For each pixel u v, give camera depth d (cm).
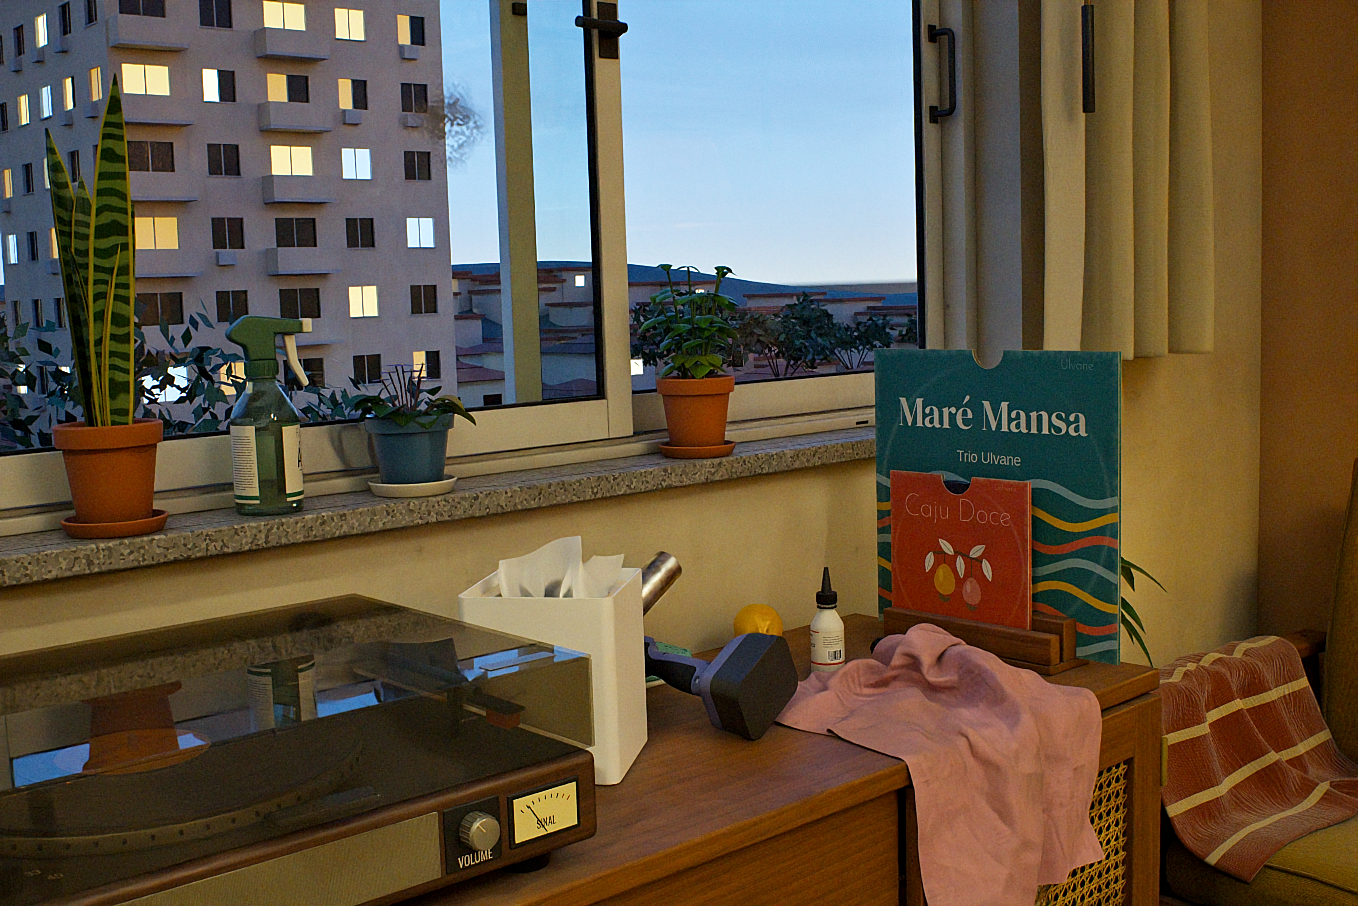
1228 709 202.3
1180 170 203.5
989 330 207.0
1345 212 236.0
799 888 117.5
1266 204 245.9
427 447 139.0
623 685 122.2
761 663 130.4
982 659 137.8
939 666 143.1
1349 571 218.8
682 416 163.2
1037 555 154.0
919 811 123.8
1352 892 173.5
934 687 142.7
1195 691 198.0
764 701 131.4
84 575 119.6
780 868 115.9
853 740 129.3
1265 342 248.5
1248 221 243.8
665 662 137.1
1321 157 238.0
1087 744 140.0
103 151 115.7
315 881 88.6
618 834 109.2
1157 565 231.0
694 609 165.3
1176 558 234.8
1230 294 241.2
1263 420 250.2
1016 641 151.3
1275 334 247.1
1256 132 243.9
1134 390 223.2
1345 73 233.6
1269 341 248.0
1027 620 152.1
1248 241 244.2
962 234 205.5
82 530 119.1
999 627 153.4
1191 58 200.1
